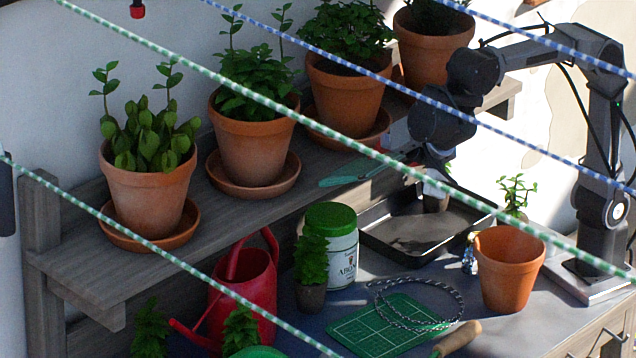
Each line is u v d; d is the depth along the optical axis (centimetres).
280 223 284.5
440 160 254.3
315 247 273.1
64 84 244.2
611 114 270.4
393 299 282.0
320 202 285.8
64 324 253.2
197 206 252.5
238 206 257.8
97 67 248.1
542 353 270.2
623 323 291.4
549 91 345.5
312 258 273.8
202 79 266.0
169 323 247.5
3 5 228.5
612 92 270.5
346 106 271.0
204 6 261.0
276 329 270.8
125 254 245.0
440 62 285.0
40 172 243.8
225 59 255.1
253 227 254.3
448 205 309.2
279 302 280.8
